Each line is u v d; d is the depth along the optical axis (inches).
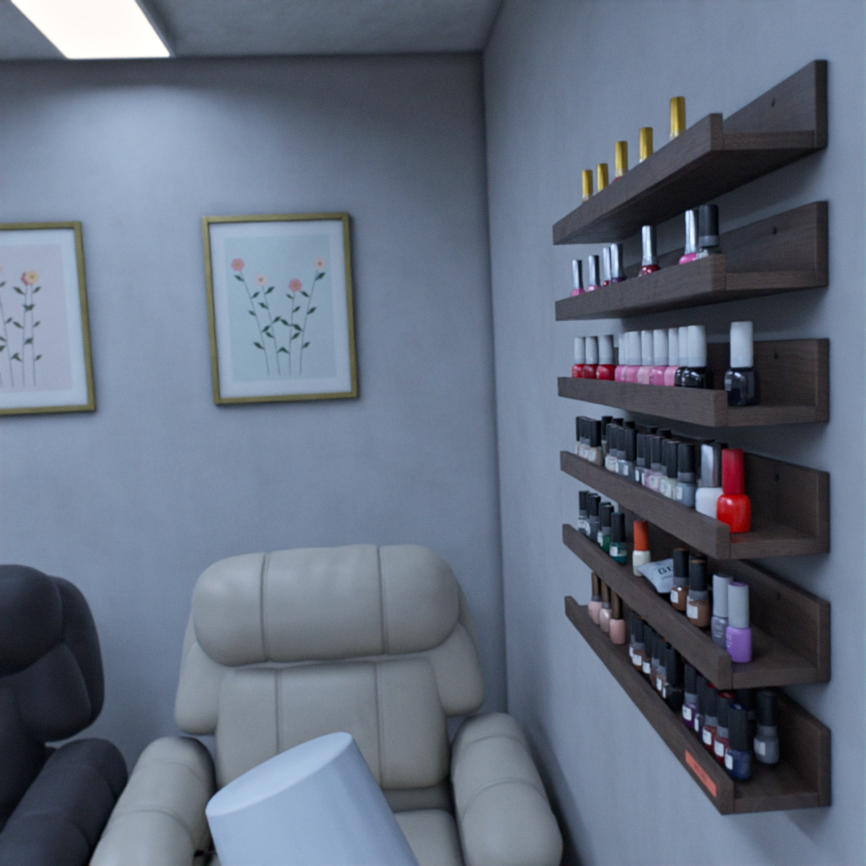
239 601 73.06
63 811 65.29
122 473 98.43
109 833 63.37
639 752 51.07
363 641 73.67
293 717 73.21
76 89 94.62
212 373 97.42
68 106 94.70
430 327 99.78
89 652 78.97
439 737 75.23
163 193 96.24
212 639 73.44
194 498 99.30
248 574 74.45
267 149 96.72
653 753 48.41
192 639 78.63
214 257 96.76
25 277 95.37
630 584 37.87
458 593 81.09
